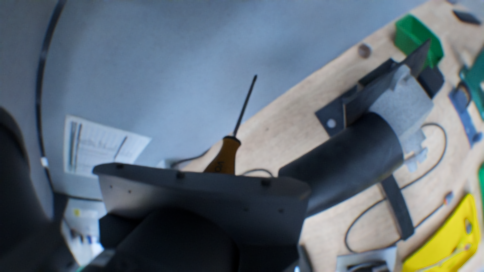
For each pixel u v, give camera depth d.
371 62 0.278
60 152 0.225
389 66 0.110
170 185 0.058
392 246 0.177
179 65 0.211
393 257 0.162
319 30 0.221
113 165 0.073
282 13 0.184
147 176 0.065
